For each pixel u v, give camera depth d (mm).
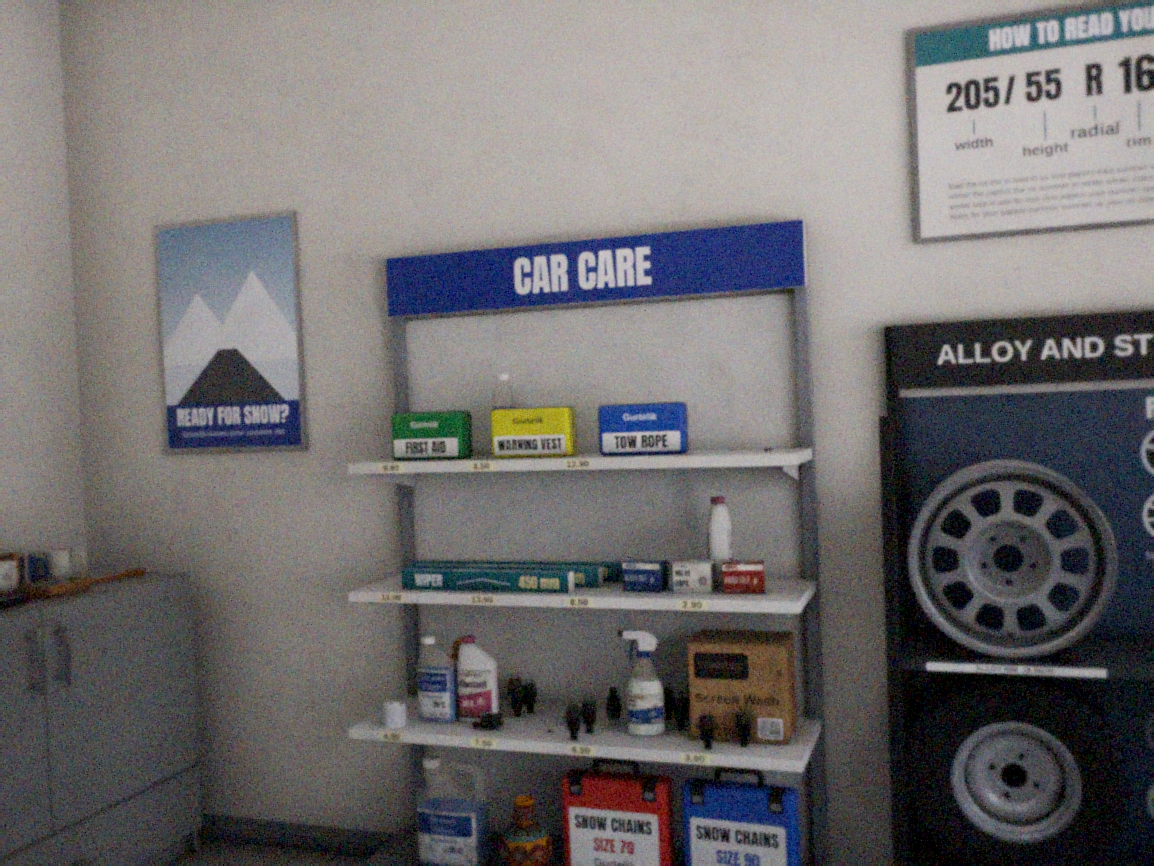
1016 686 2498
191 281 3462
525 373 3079
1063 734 2467
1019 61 2627
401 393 3183
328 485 3338
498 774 3156
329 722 3370
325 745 3378
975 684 2535
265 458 3411
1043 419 2652
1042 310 2644
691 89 2913
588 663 3049
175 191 3486
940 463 2736
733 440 2887
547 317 3050
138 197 3536
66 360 3606
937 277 2722
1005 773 2713
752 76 2857
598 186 3010
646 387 2962
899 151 2741
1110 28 2559
